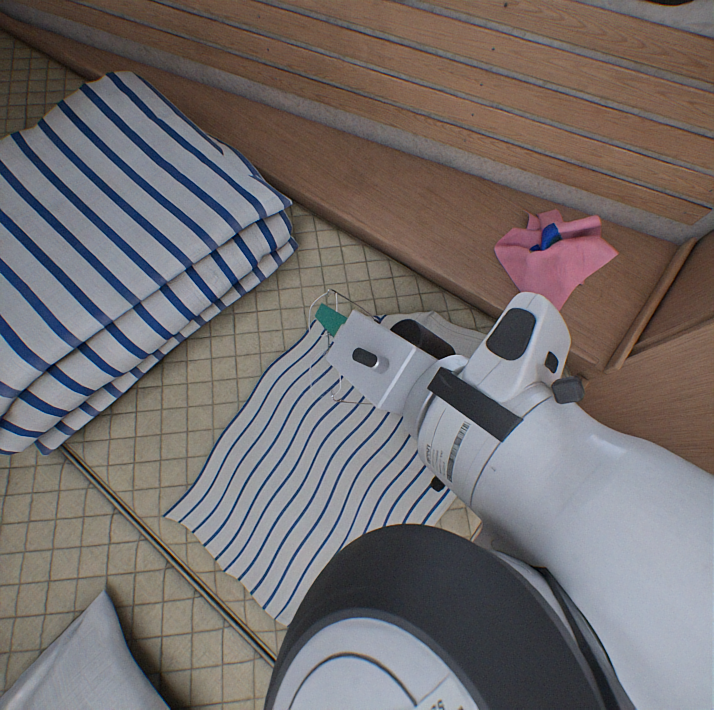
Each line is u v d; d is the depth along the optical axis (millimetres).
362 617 82
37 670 449
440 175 797
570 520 136
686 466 135
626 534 123
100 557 559
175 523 573
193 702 506
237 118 846
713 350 537
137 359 547
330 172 799
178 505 575
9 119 832
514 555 161
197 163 562
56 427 570
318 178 794
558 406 167
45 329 468
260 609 538
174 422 620
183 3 711
